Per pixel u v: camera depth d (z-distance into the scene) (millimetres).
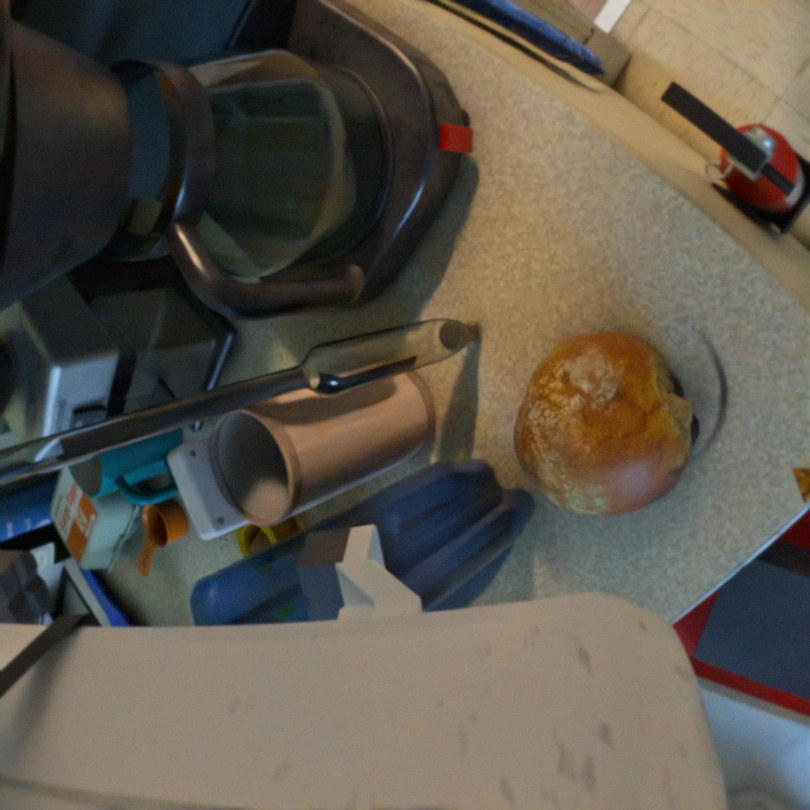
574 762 62
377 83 372
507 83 368
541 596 435
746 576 911
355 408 395
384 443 408
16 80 191
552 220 375
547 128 361
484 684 79
